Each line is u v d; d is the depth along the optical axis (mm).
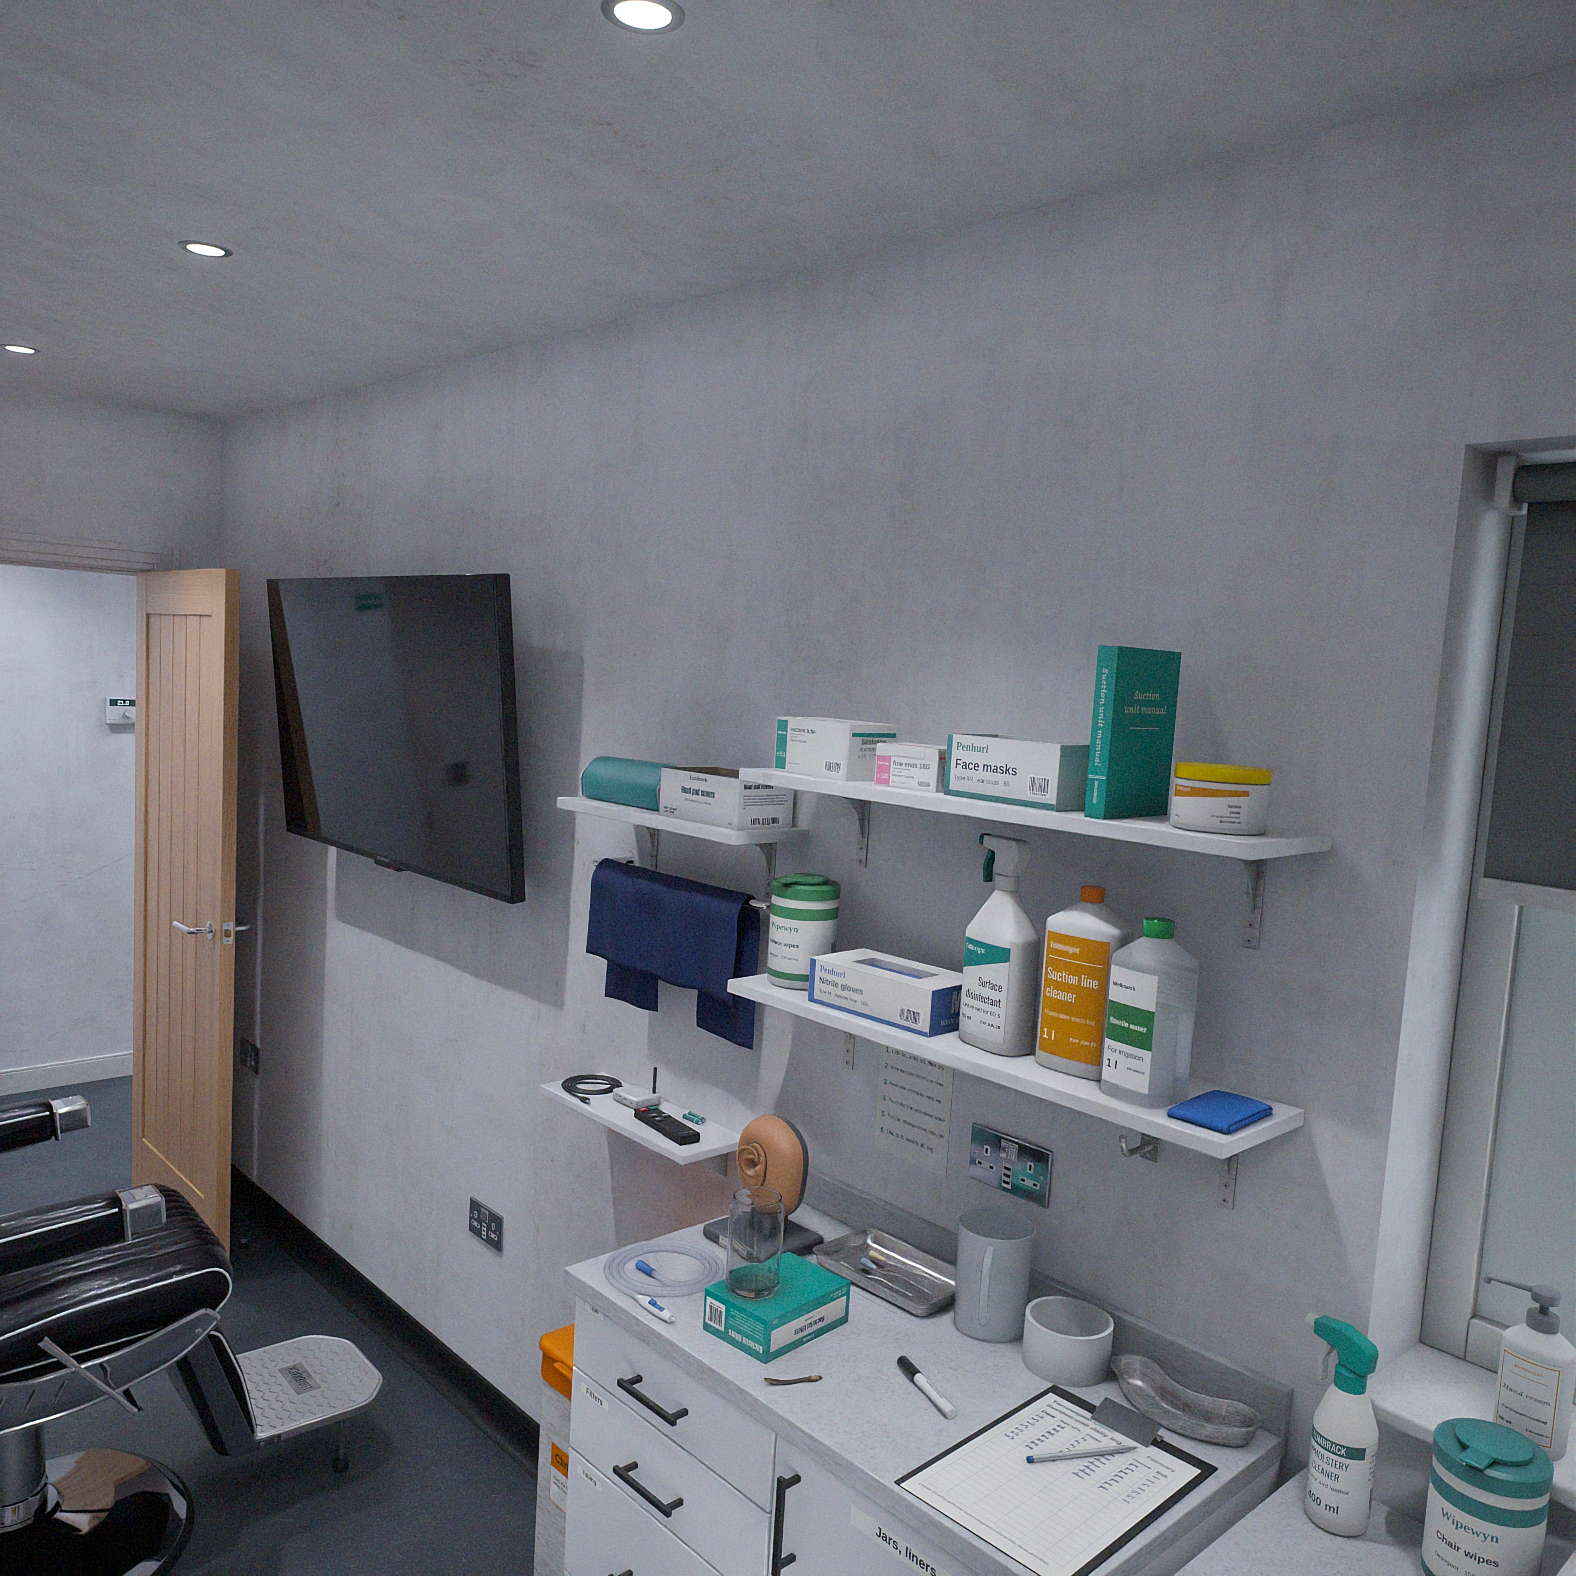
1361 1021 1541
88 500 3900
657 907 2359
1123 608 1761
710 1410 1733
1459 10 1263
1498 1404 1450
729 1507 1709
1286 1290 1618
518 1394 2969
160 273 2456
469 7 1370
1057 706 1843
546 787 2816
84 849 5123
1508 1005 1589
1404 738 1496
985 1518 1416
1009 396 1889
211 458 4123
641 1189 2602
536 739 2840
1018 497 1883
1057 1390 1681
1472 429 1434
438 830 2895
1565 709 1463
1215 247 1650
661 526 2496
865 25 1357
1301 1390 1608
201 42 1489
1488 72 1382
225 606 3459
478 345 2877
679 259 2178
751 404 2298
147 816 4013
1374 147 1503
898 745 1840
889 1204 2097
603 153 1742
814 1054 2226
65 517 3864
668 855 2508
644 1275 1934
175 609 3746
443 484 3108
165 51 1518
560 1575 2302
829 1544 1572
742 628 2332
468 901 3076
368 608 3012
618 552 2600
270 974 3967
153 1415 3025
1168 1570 1441
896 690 2066
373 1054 3466
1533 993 1578
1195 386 1675
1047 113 1540
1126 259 1743
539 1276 2890
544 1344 2306
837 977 1926
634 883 2410
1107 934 1634
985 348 1919
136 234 2223
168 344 3056
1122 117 1539
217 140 1779
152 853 3981
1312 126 1535
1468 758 1555
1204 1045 1691
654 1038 2557
